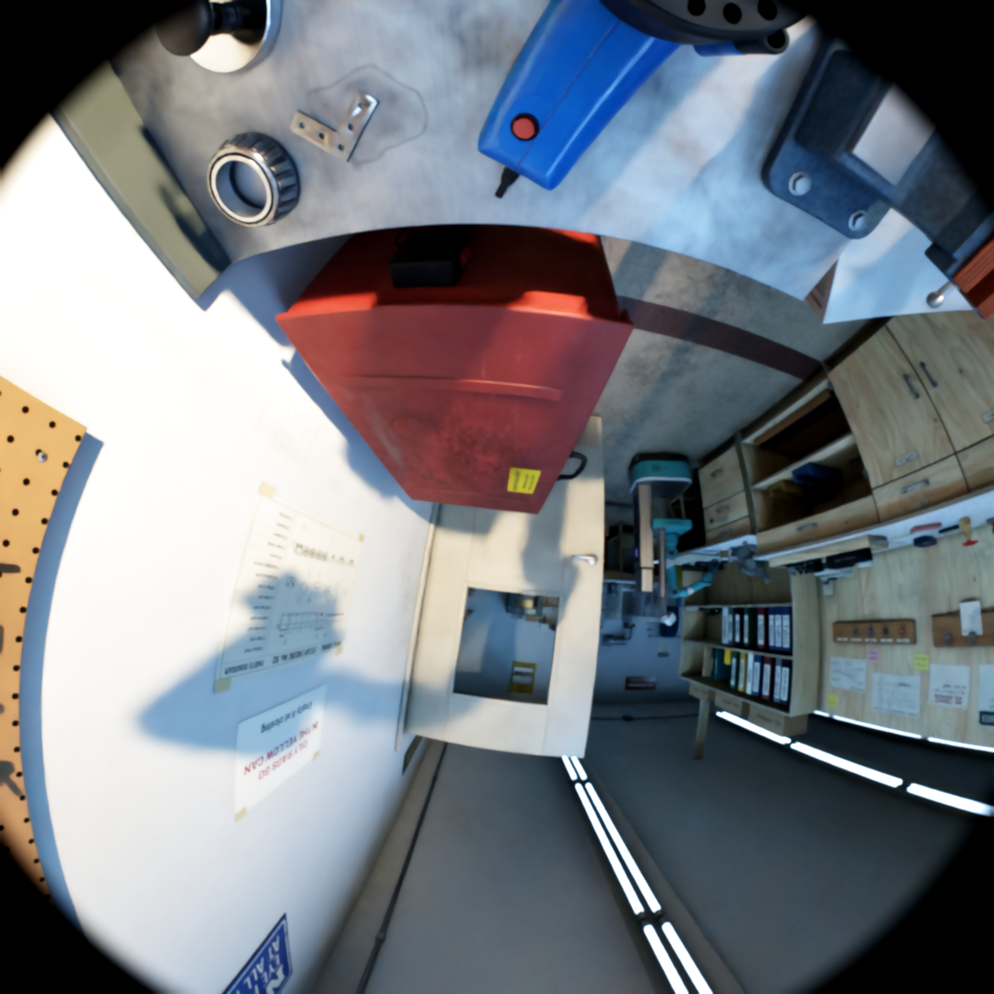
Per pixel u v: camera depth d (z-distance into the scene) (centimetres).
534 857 100.0
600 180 15.7
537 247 32.7
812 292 24.0
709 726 259.8
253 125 10.2
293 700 47.5
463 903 68.9
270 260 30.1
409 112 11.7
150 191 10.4
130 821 11.2
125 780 13.1
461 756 206.8
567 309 27.5
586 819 126.4
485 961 41.2
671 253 76.6
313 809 48.5
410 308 28.1
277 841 33.8
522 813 138.4
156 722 19.4
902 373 50.9
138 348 17.1
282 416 41.9
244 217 16.6
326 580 60.9
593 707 352.0
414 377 39.5
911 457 51.2
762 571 150.6
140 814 12.8
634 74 5.7
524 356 33.5
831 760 118.7
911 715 47.9
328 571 61.6
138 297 15.2
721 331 100.5
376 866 82.4
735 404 140.2
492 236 34.1
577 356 32.0
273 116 10.0
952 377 31.3
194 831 18.6
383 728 102.0
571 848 105.9
